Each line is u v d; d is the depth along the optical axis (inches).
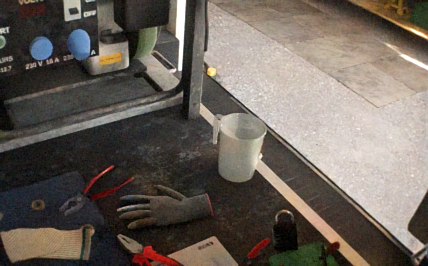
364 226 45.86
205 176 42.11
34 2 35.91
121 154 43.79
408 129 92.49
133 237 35.08
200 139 46.95
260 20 138.78
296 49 121.48
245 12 143.46
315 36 131.43
